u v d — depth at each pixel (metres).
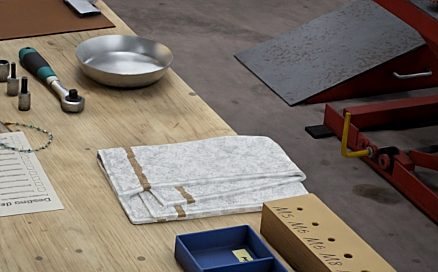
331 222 1.487
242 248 1.495
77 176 1.623
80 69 1.914
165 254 1.476
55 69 1.907
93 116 1.778
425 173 3.559
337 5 4.675
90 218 1.534
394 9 3.250
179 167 1.631
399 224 3.298
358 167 3.560
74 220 1.527
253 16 4.512
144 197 1.572
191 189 1.591
